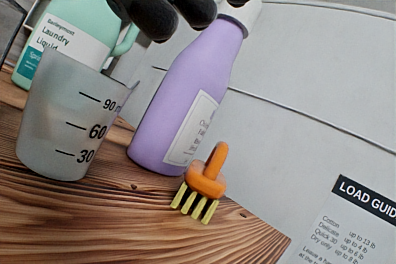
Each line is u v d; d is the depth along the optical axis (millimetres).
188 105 198
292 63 294
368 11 228
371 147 199
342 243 187
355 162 207
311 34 284
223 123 340
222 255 110
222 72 212
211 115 230
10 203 57
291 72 291
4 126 103
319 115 251
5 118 112
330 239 198
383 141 190
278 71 305
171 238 104
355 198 195
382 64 207
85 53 239
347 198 201
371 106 209
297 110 269
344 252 182
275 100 296
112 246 74
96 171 134
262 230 188
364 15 232
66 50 221
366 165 198
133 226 97
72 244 61
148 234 97
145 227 102
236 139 317
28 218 58
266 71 318
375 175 187
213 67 201
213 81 205
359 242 176
